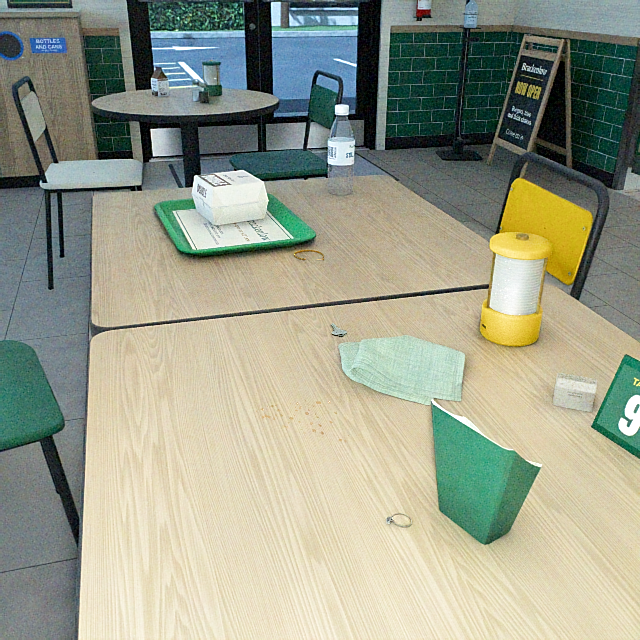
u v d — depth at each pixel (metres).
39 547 1.645
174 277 1.194
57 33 4.137
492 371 0.911
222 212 1.426
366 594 0.576
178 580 0.588
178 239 1.313
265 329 1.017
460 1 5.304
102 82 4.847
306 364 0.924
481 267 1.247
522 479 0.594
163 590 0.578
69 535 1.682
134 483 0.702
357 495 0.688
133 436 0.775
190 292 1.136
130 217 1.497
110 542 0.628
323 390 0.865
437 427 0.629
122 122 4.994
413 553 0.618
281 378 0.891
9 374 1.470
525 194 1.687
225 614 0.557
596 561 0.611
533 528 0.648
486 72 5.594
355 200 1.628
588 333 1.013
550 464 0.735
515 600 0.572
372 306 1.092
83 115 4.366
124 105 2.863
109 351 0.953
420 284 1.174
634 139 4.393
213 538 0.633
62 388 2.290
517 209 1.716
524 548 0.625
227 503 0.676
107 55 4.784
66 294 2.979
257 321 1.041
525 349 0.967
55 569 1.584
